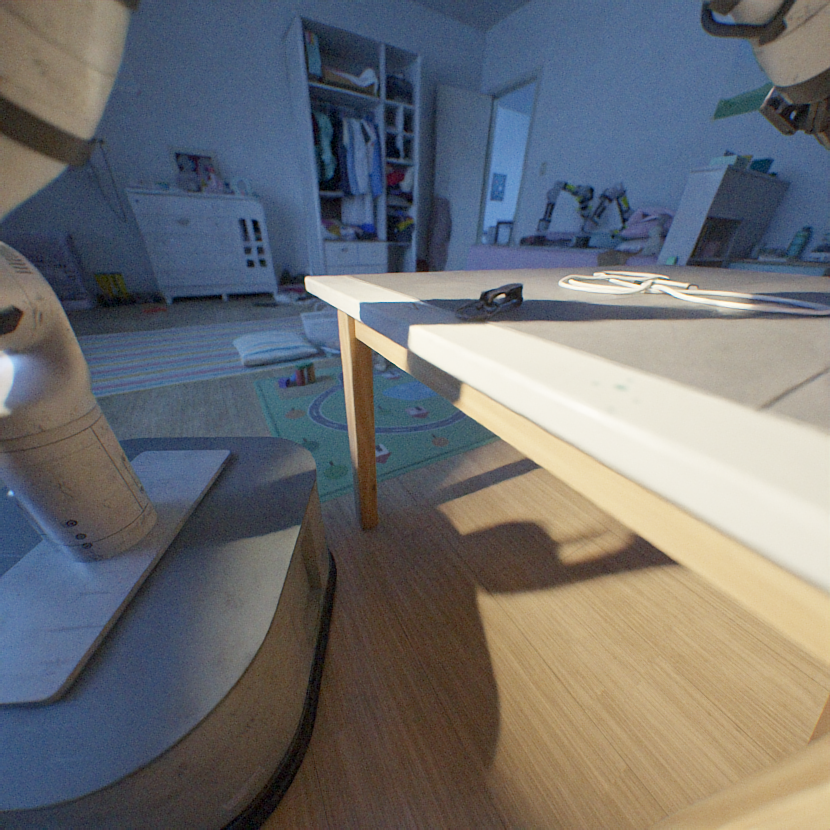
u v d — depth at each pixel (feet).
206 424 3.954
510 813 1.352
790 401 0.514
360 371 1.920
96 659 0.967
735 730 1.601
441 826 1.318
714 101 7.476
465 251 14.983
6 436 0.925
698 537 0.559
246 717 1.038
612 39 8.836
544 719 1.619
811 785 0.481
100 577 1.158
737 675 1.805
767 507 0.341
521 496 3.002
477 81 12.641
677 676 1.793
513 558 2.422
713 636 1.980
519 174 21.665
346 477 3.149
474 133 12.797
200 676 0.937
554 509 2.870
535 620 2.035
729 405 0.511
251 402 4.484
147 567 1.200
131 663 0.961
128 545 1.262
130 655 0.978
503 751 1.514
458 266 15.215
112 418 4.018
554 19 9.954
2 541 1.314
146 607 1.102
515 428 0.883
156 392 4.676
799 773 0.527
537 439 0.823
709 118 7.608
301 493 1.598
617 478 0.662
